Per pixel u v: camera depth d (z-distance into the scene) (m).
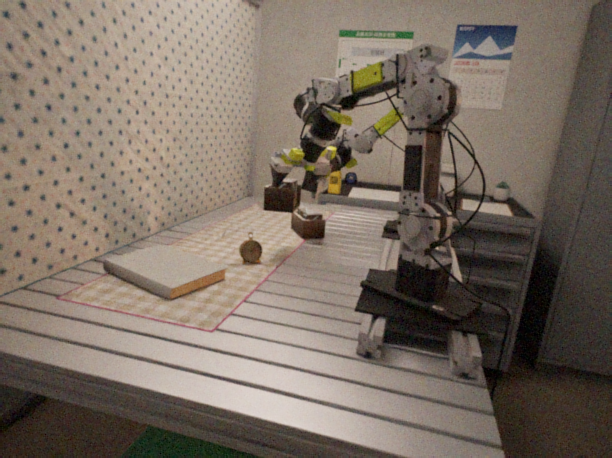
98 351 0.633
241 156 1.751
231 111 1.601
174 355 0.637
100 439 1.473
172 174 1.271
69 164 0.890
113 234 1.053
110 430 1.516
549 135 2.211
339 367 0.639
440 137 0.767
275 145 2.614
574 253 1.922
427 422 0.536
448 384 0.618
